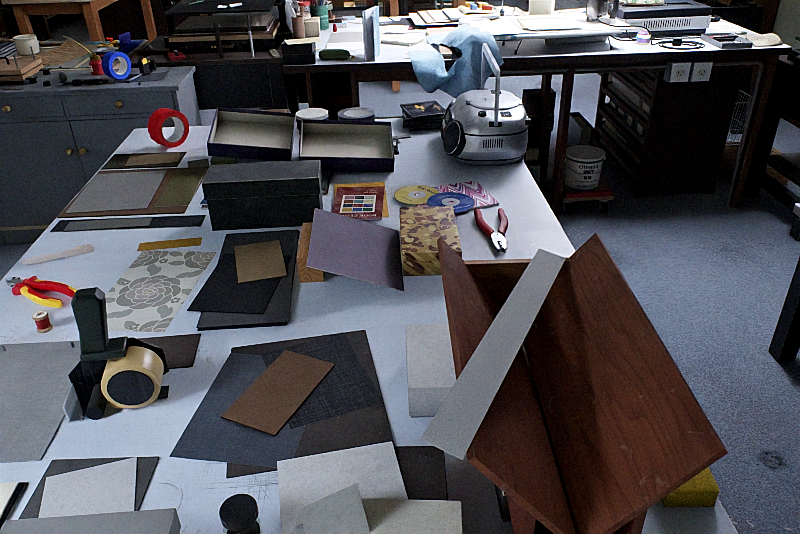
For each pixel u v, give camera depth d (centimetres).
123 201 170.2
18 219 319.8
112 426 100.6
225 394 105.9
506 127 178.9
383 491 79.3
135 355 100.7
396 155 194.8
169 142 203.2
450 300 87.0
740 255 301.1
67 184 312.0
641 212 341.0
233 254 143.5
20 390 107.8
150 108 295.7
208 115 498.4
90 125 298.2
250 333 120.4
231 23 338.0
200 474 92.1
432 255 133.3
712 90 329.1
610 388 80.8
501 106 186.1
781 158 338.5
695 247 308.4
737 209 341.4
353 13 579.9
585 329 91.1
